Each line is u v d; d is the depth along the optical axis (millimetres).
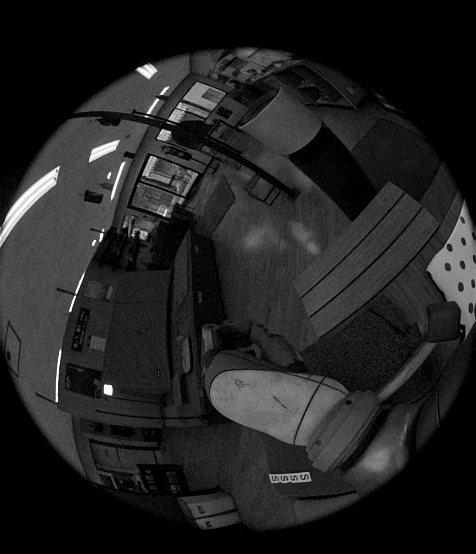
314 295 731
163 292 2650
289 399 101
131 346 2031
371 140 890
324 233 1269
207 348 153
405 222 433
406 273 193
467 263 89
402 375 68
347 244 641
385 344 164
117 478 1922
